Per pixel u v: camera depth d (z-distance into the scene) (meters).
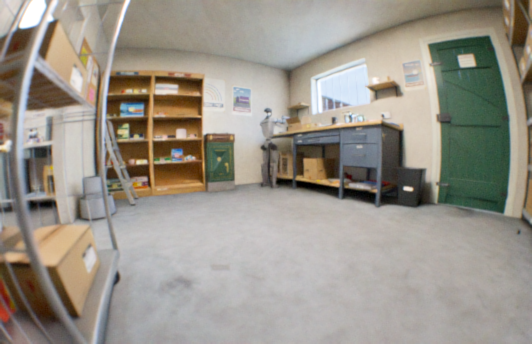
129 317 0.452
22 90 0.103
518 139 0.753
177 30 2.064
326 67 2.972
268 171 3.555
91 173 1.856
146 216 1.573
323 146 3.187
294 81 3.741
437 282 0.551
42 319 0.163
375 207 1.789
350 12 1.717
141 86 2.400
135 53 2.240
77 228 0.432
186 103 2.828
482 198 1.200
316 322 0.508
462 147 1.403
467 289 0.427
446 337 0.280
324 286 0.700
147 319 0.468
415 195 1.642
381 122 1.645
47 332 0.141
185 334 0.442
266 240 1.179
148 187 2.603
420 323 0.386
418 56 1.626
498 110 0.924
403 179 1.749
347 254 0.945
